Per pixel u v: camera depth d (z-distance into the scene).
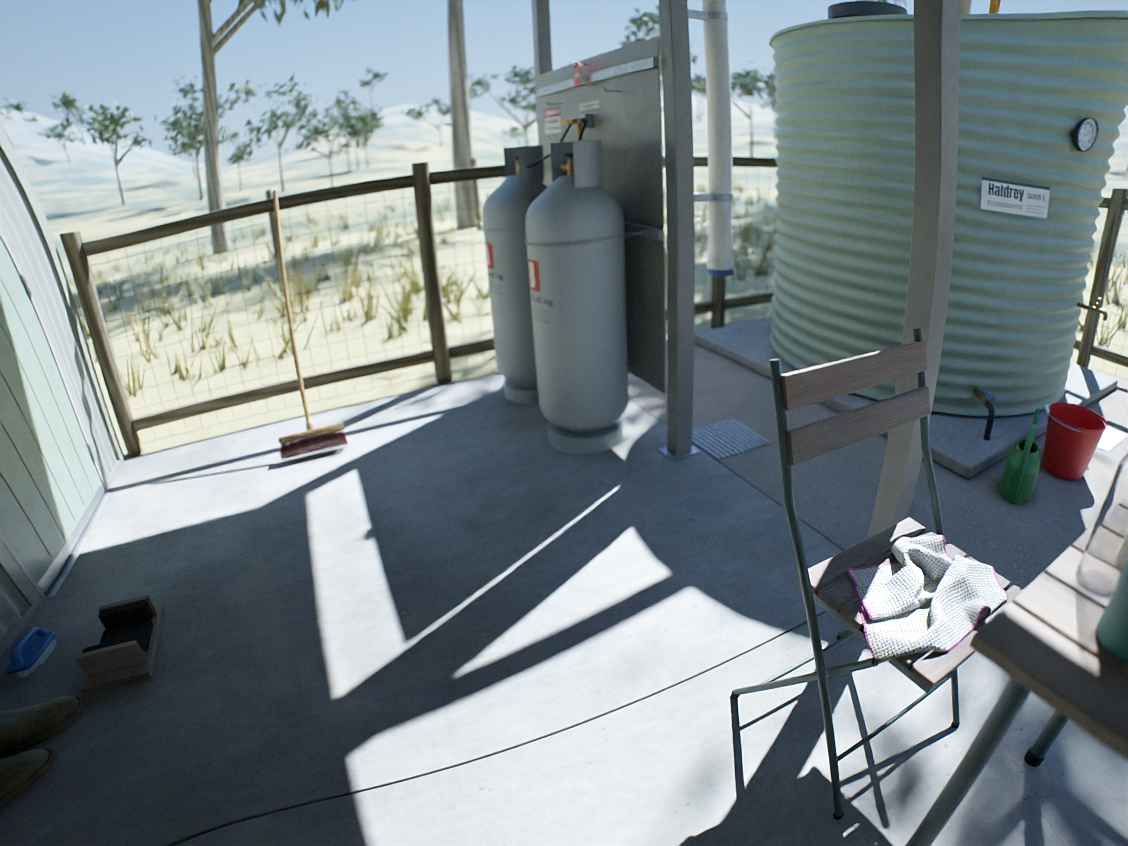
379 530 2.059
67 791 1.036
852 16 2.247
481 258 7.160
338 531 2.052
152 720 1.205
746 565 1.819
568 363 2.338
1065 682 0.466
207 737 1.181
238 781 1.081
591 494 2.240
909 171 2.231
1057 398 2.602
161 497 2.254
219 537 1.997
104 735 1.154
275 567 1.849
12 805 1.022
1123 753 0.410
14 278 1.804
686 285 2.187
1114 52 1.837
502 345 2.916
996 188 2.070
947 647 0.845
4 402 1.627
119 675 1.306
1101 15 1.742
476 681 1.436
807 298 2.914
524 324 2.822
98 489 2.203
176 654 1.429
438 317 3.188
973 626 0.882
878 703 1.270
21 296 1.826
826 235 2.694
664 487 2.262
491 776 1.169
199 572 1.796
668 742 1.246
